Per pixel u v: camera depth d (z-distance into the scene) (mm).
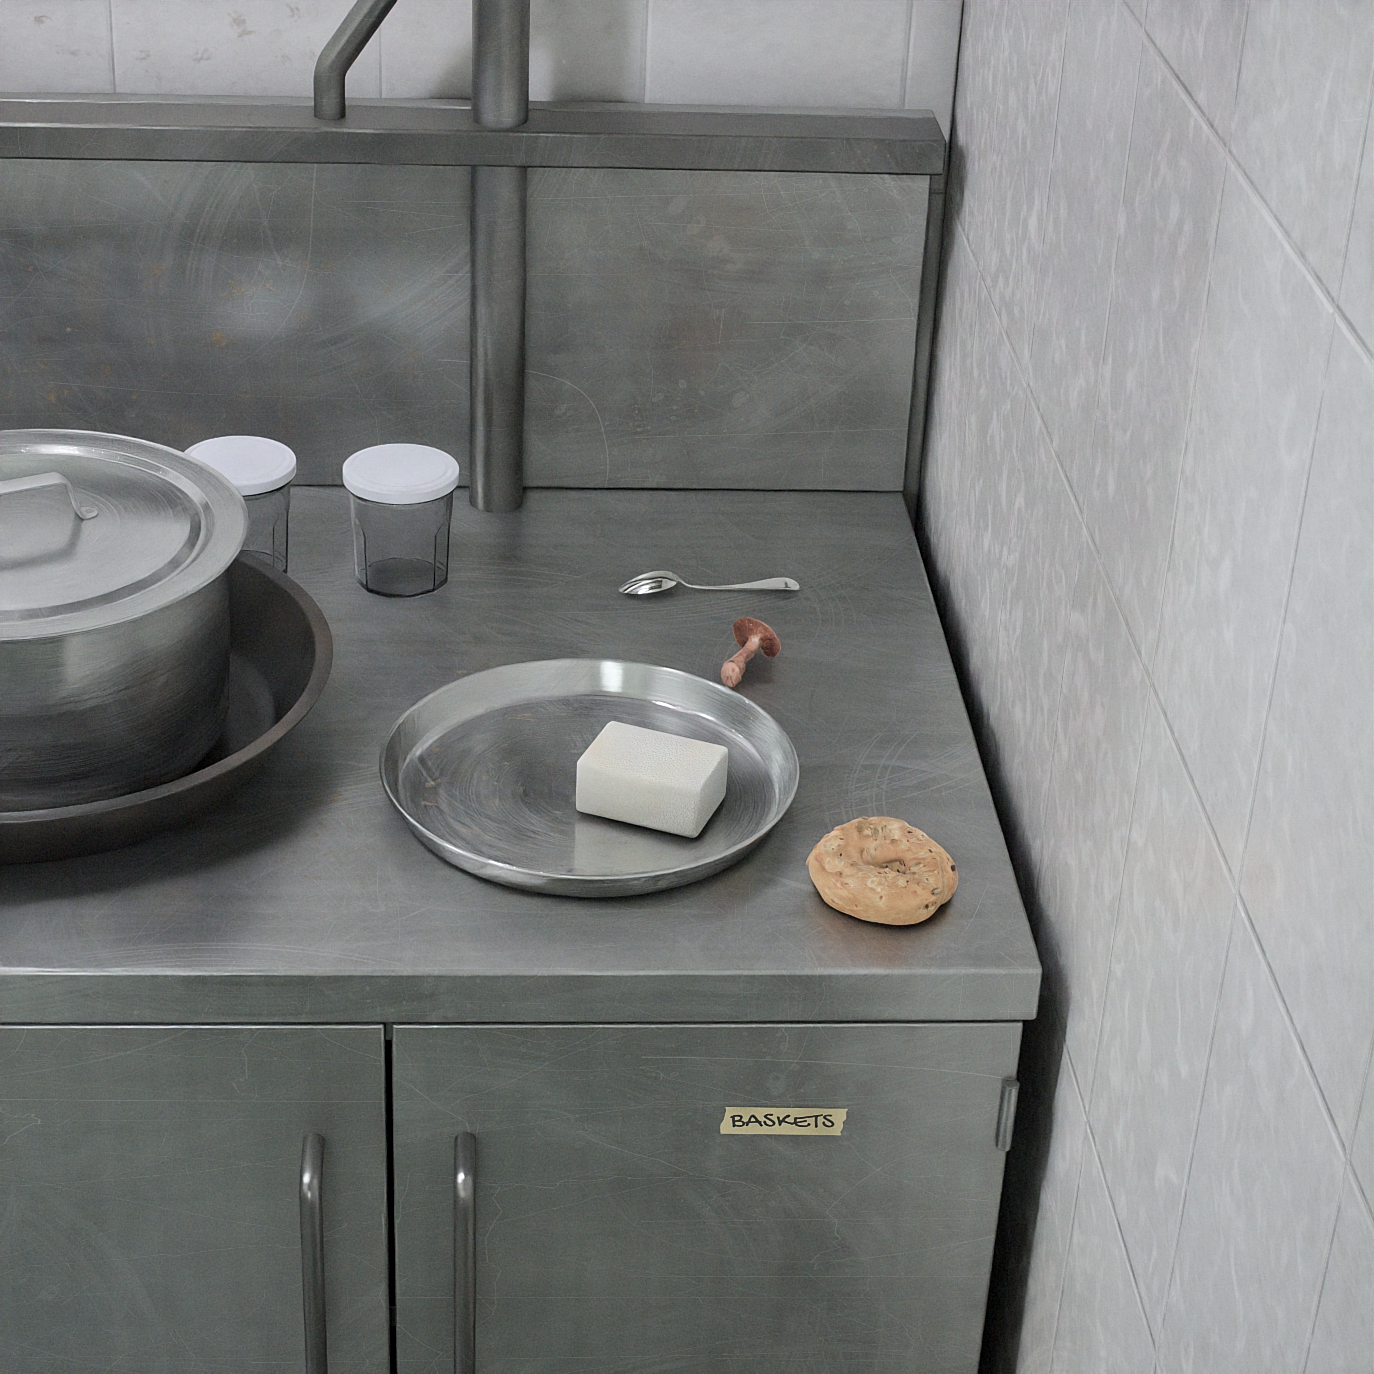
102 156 2016
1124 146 1571
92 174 2077
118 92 2089
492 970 1661
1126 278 1566
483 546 2138
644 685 1939
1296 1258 1229
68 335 2140
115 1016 1659
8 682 1697
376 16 1996
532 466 2220
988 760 1982
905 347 2188
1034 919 1815
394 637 2008
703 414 2206
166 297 2129
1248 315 1316
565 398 2192
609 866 1760
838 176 2114
